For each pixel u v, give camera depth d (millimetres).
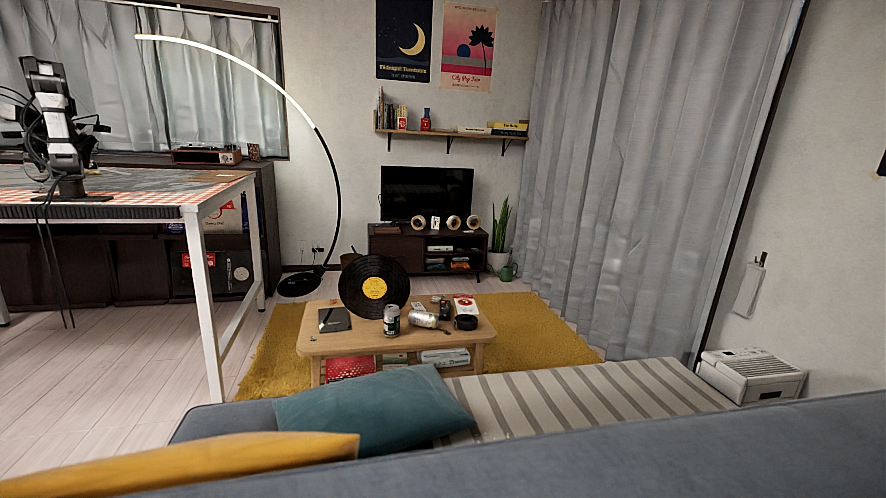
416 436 971
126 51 2480
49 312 2325
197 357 1977
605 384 1305
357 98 2852
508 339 2281
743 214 1561
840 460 536
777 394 1339
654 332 1781
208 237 2391
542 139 2816
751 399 1318
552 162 2712
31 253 2309
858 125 1218
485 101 3071
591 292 2318
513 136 2979
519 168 3309
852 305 1238
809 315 1352
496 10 2885
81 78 2481
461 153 3154
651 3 1867
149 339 2108
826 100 1297
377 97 2779
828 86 1292
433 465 460
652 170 1824
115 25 2430
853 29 1230
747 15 1394
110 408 1617
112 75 2509
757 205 1514
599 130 2193
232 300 2542
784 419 579
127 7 2429
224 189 1684
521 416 1136
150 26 2466
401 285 1625
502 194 3346
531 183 3033
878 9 1174
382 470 450
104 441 1458
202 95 2663
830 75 1286
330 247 3144
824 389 1315
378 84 2855
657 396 1262
